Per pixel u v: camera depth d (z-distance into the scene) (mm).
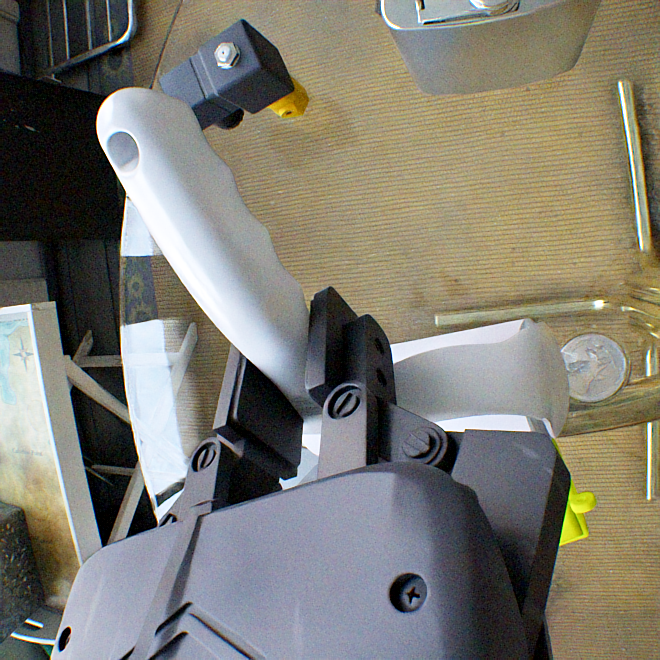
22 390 838
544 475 83
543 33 199
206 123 266
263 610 73
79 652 91
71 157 1120
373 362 132
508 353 154
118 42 1137
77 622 97
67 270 1347
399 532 69
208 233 122
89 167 1163
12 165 996
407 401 153
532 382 152
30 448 856
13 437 870
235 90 241
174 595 85
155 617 80
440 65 233
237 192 129
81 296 1344
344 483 80
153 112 113
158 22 1131
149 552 97
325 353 126
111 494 1427
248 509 89
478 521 72
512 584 75
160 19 1128
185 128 118
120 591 95
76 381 835
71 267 1341
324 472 104
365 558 69
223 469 128
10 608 838
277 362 142
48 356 766
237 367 147
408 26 195
